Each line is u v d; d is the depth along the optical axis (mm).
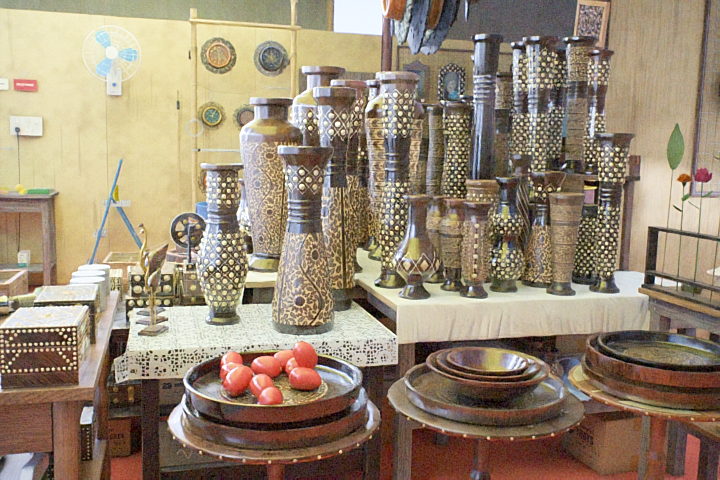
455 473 2645
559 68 3168
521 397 1749
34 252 5856
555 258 2451
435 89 6599
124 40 5637
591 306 2423
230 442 1443
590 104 2918
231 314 2278
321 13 6562
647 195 3525
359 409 1555
